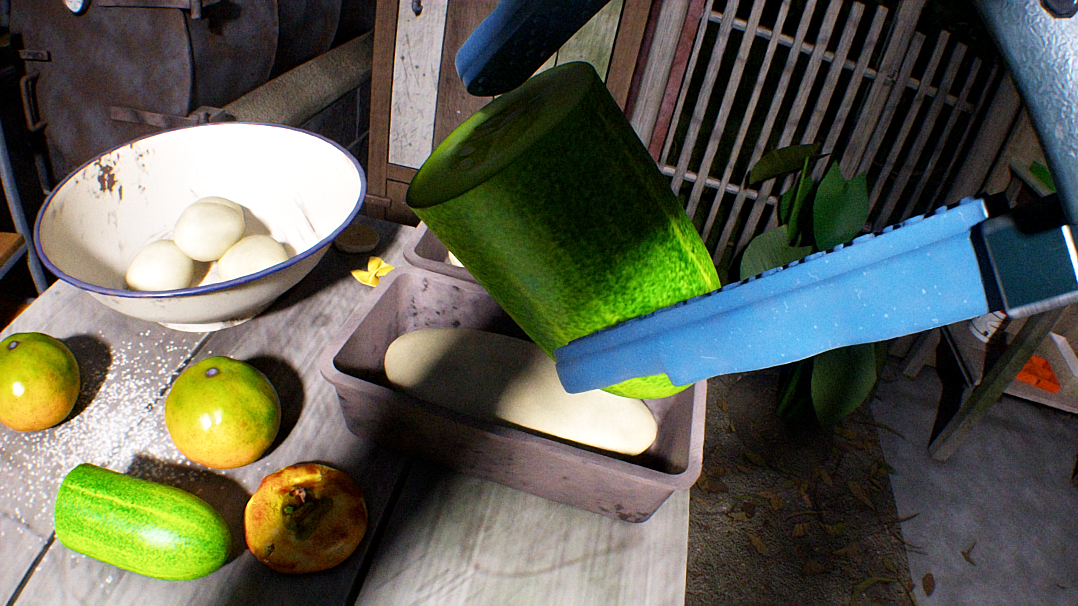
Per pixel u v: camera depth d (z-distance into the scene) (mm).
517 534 378
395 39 1254
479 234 134
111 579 285
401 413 371
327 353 373
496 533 375
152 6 869
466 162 140
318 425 414
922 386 1975
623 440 393
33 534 286
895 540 1417
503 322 460
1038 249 55
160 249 442
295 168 560
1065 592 1300
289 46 1288
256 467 375
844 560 1350
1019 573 1354
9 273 1549
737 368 97
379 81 1316
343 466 392
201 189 548
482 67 135
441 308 465
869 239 75
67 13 896
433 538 364
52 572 273
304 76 1382
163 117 1012
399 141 1403
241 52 1101
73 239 418
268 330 477
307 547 323
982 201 62
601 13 1144
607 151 130
